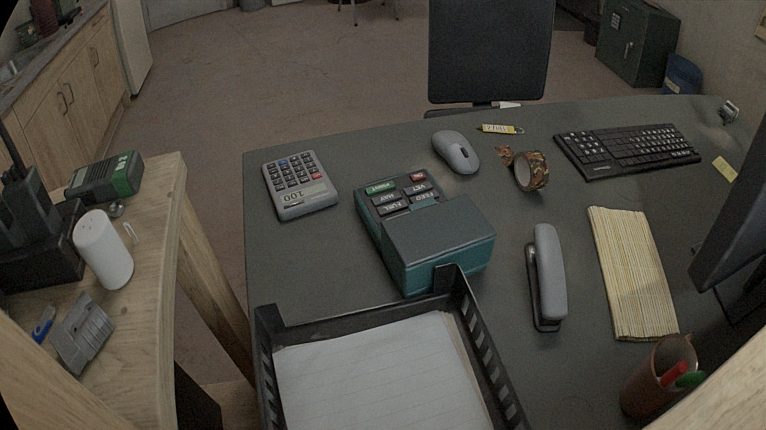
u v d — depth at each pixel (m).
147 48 2.712
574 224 0.638
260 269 0.590
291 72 2.594
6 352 0.126
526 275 0.574
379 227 0.593
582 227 0.633
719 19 1.748
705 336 0.467
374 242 0.623
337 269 0.589
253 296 0.558
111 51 2.061
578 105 0.893
